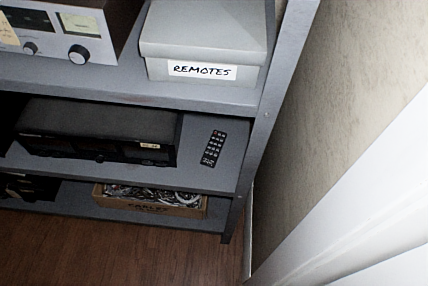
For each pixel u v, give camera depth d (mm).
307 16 381
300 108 679
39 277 1190
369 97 370
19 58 575
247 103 539
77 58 526
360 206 328
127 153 855
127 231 1305
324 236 418
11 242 1258
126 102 566
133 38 623
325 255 432
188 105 555
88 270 1212
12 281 1177
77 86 543
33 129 783
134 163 874
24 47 526
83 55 520
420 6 290
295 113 718
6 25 514
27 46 526
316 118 560
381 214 292
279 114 906
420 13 289
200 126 978
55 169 868
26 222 1307
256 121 570
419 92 252
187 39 492
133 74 566
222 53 489
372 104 361
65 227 1302
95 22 502
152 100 553
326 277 526
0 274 1189
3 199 1204
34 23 521
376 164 306
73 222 1316
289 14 382
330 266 458
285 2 857
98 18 478
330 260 429
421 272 313
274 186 863
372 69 370
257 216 1098
